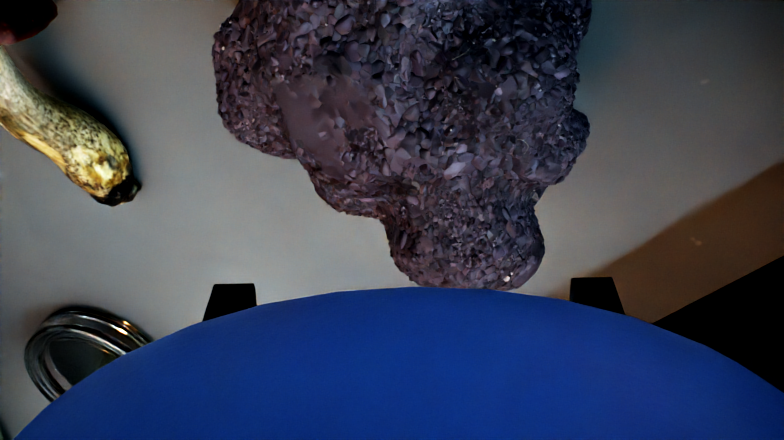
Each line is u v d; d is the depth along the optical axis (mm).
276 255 282
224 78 210
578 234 252
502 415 69
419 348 76
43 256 307
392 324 79
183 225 284
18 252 309
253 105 206
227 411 72
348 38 188
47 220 297
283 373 75
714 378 80
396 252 200
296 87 193
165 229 287
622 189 241
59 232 299
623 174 238
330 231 272
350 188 196
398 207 196
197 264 292
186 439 70
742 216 237
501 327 79
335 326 80
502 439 67
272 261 284
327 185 200
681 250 247
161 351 84
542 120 182
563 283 262
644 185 239
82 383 87
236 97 207
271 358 77
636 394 74
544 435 67
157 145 270
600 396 72
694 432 71
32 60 264
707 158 230
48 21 236
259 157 263
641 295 258
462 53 181
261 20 203
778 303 230
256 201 272
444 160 185
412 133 185
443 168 185
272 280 288
